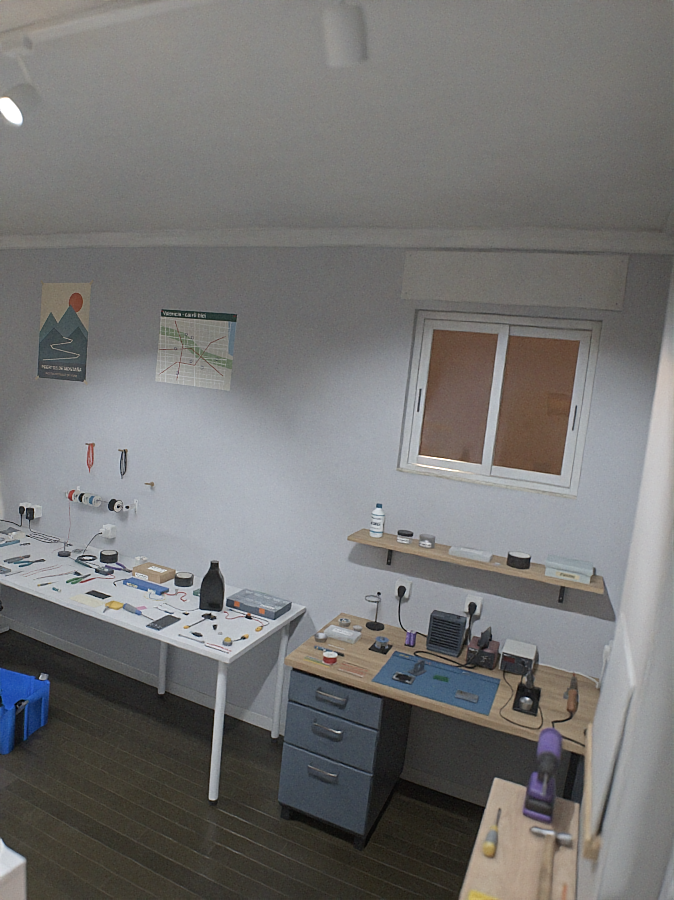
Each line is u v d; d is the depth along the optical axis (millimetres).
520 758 2596
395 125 1595
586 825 1133
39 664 3493
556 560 2368
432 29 1135
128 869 2103
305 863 2236
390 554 2779
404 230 2613
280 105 1544
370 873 2217
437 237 2588
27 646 3692
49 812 2330
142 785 2570
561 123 1464
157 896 2003
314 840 2362
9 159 2165
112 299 3379
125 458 3380
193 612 2751
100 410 3461
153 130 1789
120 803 2440
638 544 1371
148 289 3270
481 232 2488
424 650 2561
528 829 1507
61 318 3548
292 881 2141
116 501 3317
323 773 2341
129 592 2900
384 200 2265
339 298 2819
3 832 2188
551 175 1816
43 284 3596
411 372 2745
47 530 3702
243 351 3047
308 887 2121
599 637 2438
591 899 1064
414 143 1701
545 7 1022
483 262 2528
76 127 1810
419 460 2761
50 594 2756
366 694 2246
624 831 989
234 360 3071
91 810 2376
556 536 2487
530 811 1548
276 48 1264
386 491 2780
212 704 3252
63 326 3545
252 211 2611
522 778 2597
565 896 1286
